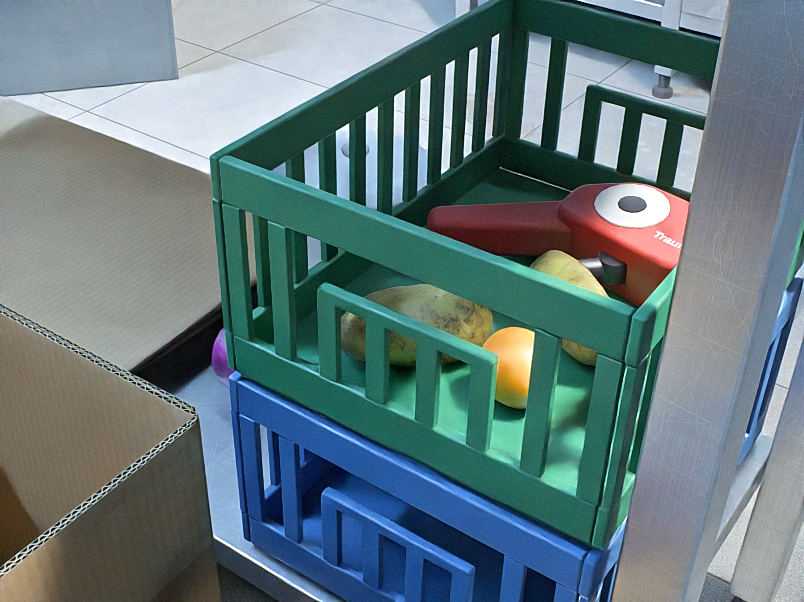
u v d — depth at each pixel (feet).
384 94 2.534
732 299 1.530
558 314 1.802
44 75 6.373
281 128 2.249
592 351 2.325
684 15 6.200
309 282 2.544
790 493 3.048
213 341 3.456
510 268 1.820
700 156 1.457
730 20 1.343
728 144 1.423
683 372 1.641
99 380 2.338
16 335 2.461
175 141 5.965
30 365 2.490
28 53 6.274
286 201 2.055
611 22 2.773
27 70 6.329
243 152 2.171
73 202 3.882
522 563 2.143
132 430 2.359
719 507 1.827
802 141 1.367
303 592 2.656
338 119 2.411
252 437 2.503
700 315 1.575
